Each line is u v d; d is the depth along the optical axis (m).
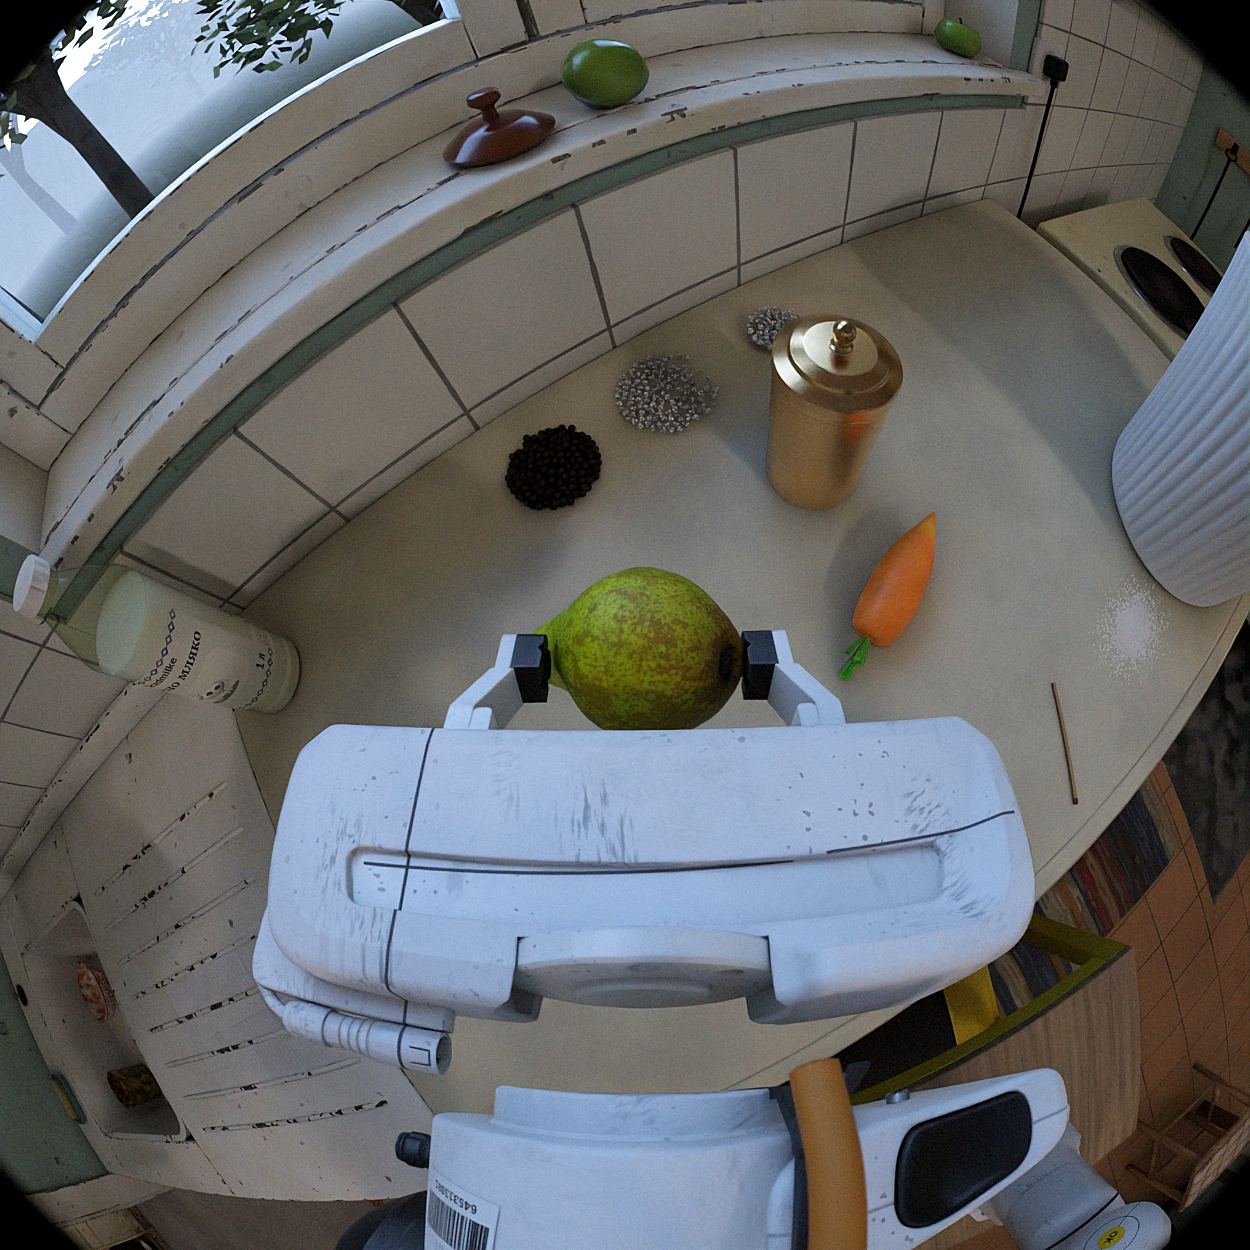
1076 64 0.247
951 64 0.277
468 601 0.450
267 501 0.412
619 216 0.363
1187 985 0.775
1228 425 0.195
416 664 0.443
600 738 0.147
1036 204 0.547
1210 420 0.213
